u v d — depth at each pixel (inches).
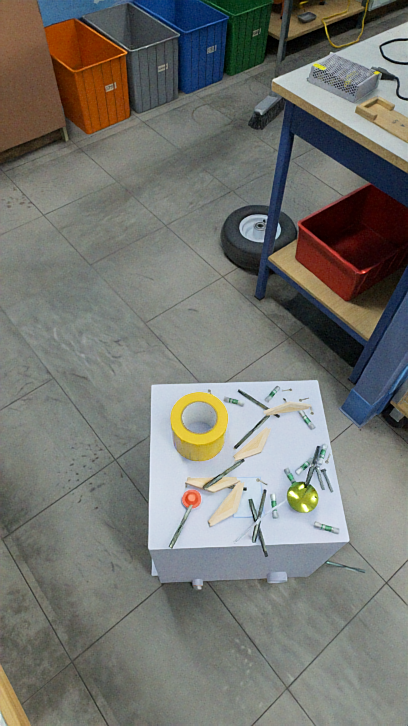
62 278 79.16
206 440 41.27
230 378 69.35
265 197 91.31
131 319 74.82
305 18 121.42
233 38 108.27
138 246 83.51
